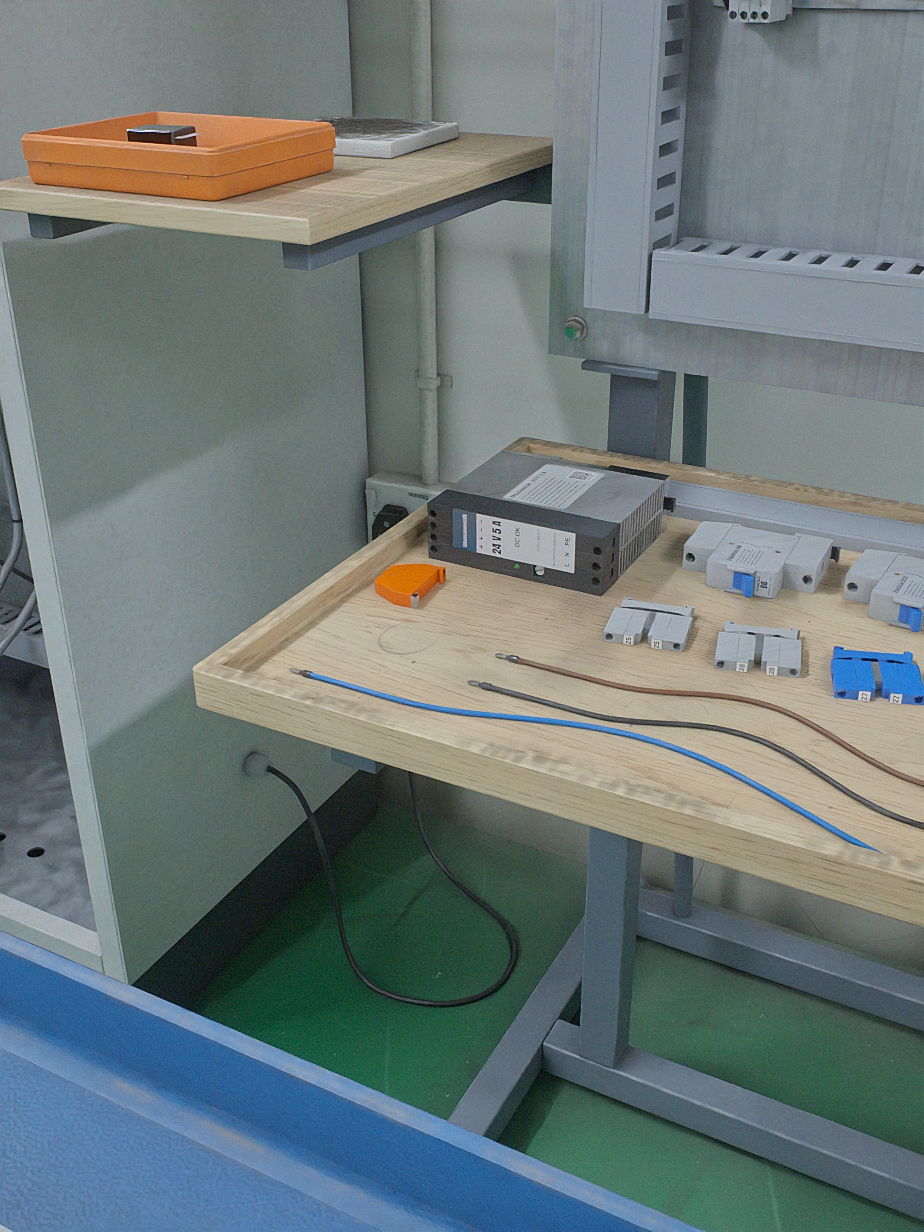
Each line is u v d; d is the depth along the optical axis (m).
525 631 0.770
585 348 0.954
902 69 0.779
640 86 0.795
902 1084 1.346
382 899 1.608
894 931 1.488
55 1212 0.240
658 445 0.995
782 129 0.826
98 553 1.154
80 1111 0.261
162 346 1.170
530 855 1.683
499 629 0.773
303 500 1.430
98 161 0.786
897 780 0.633
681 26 0.809
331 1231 0.236
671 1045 1.395
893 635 0.763
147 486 1.193
